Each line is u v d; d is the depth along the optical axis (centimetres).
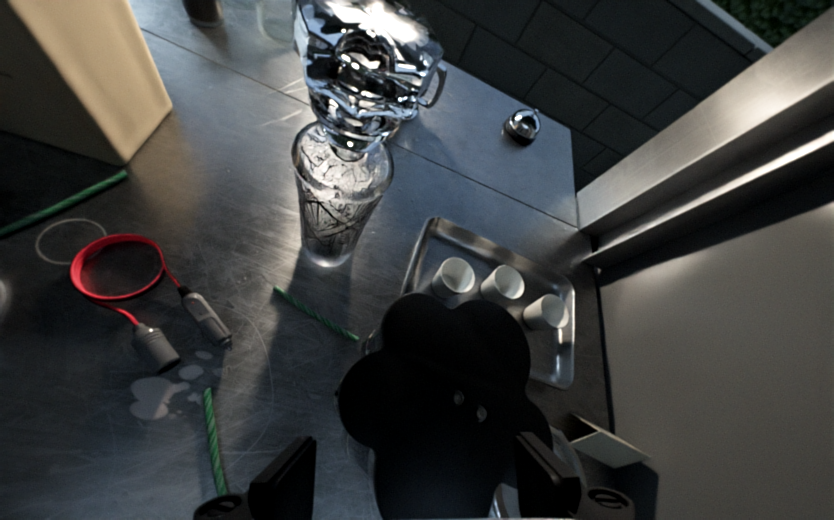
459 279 45.7
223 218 39.0
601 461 44.2
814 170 35.4
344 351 37.7
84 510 25.3
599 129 186.9
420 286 45.2
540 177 67.5
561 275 52.9
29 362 27.6
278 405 33.0
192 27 49.7
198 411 30.4
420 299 18.9
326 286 40.2
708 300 42.5
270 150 45.6
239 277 36.9
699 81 154.5
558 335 50.2
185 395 30.6
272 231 40.6
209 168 41.1
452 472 15.5
